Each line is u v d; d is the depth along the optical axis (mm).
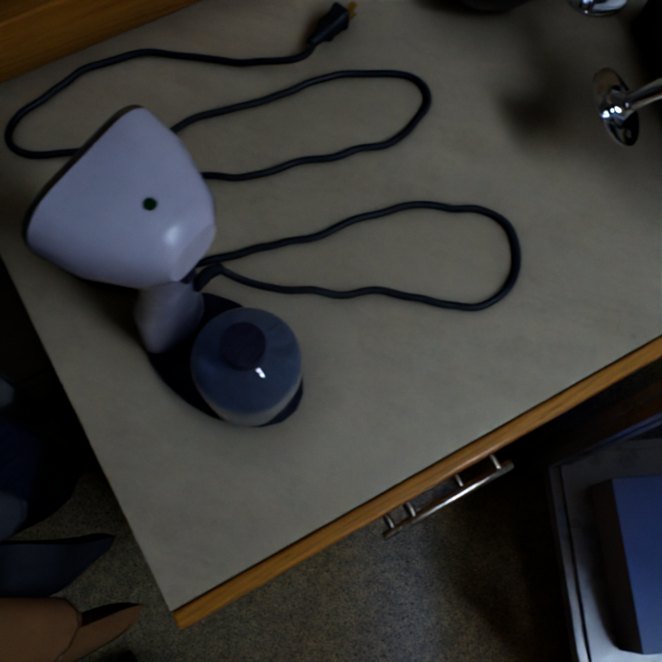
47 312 699
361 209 744
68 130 754
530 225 748
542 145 774
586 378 707
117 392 681
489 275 730
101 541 944
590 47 811
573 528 1408
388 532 931
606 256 742
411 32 806
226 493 660
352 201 746
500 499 1566
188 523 652
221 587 638
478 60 800
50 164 742
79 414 674
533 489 1575
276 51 791
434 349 707
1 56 734
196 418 678
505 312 720
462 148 769
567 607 1391
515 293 726
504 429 688
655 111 792
